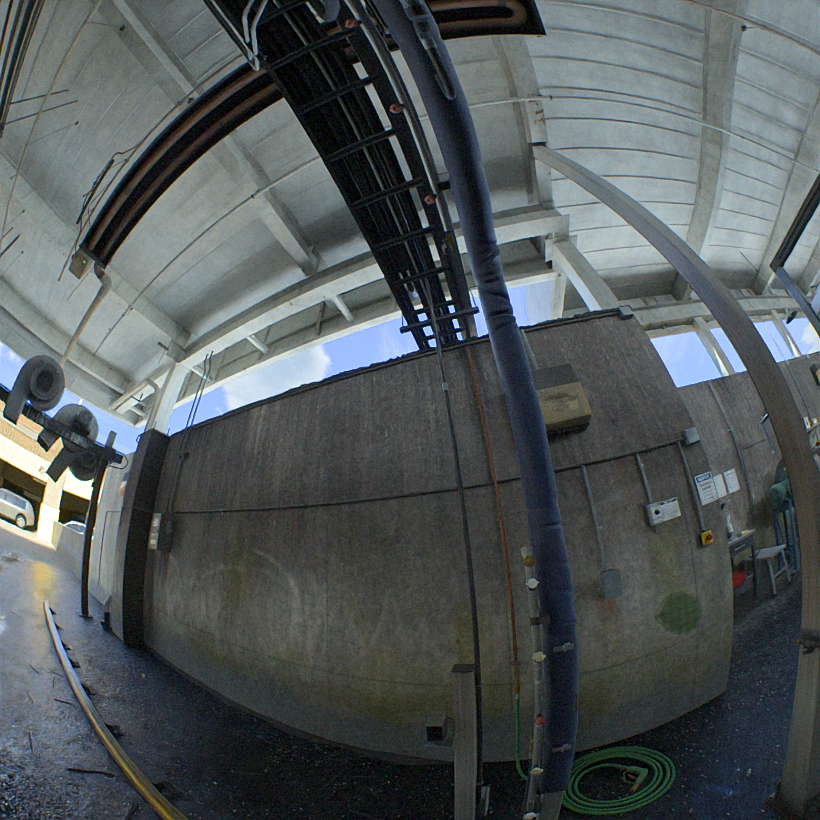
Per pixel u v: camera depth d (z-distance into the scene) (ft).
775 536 4.677
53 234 4.649
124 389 16.342
